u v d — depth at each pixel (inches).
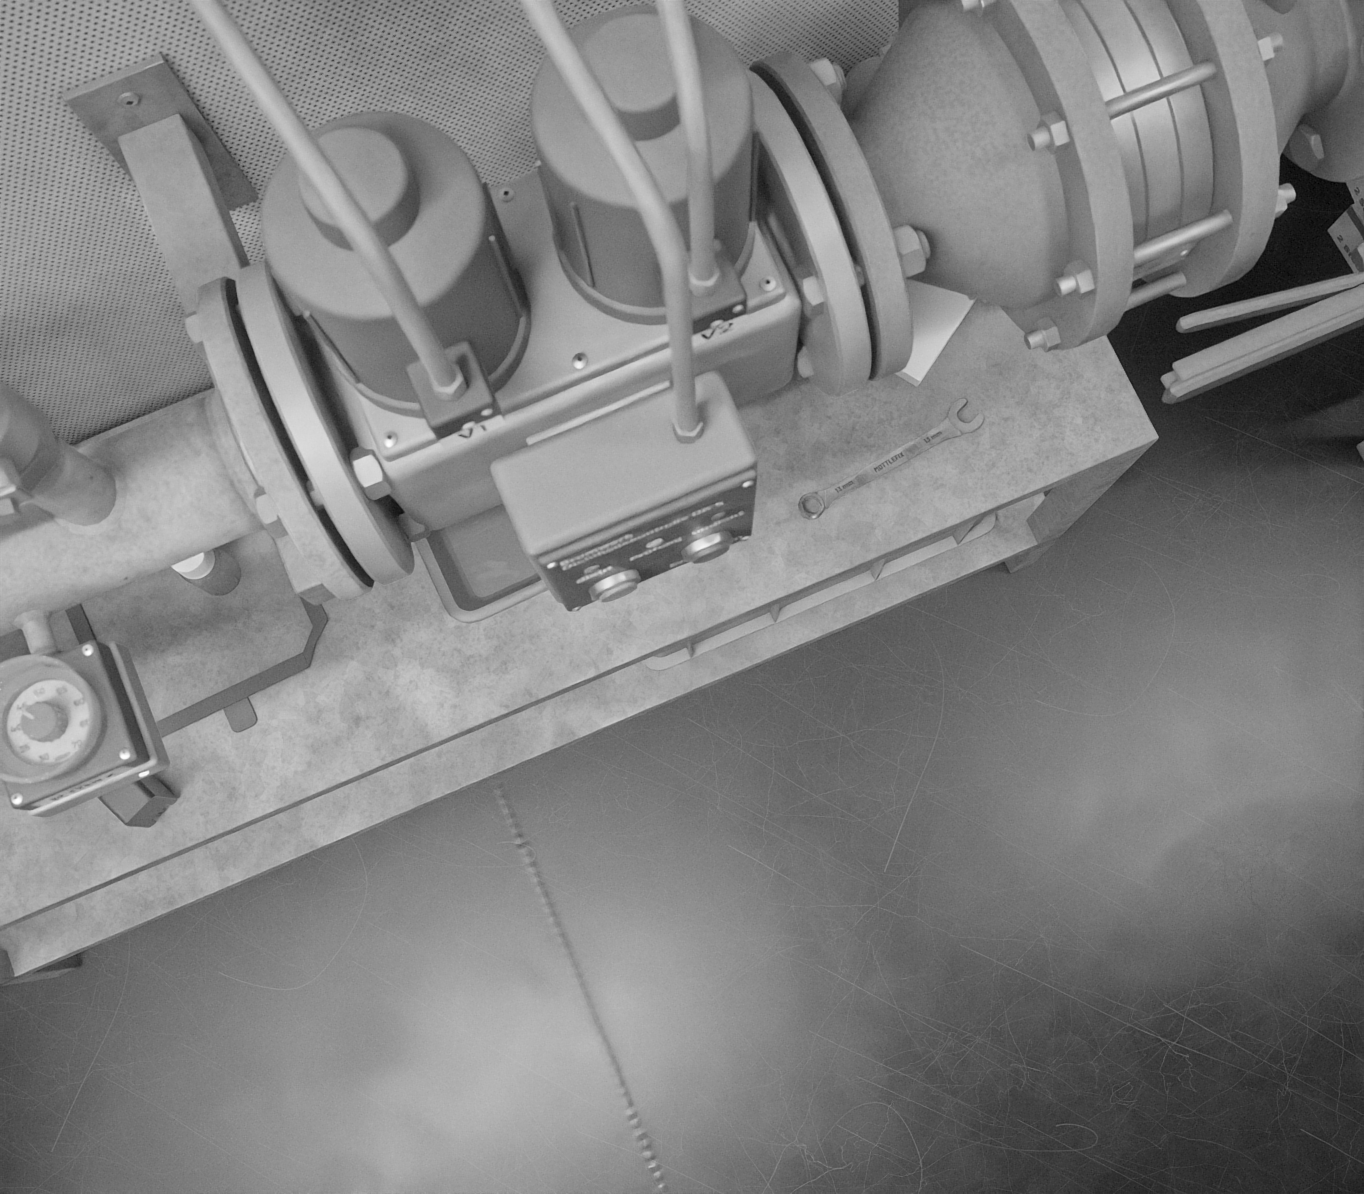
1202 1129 64.71
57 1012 67.06
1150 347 71.11
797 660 68.92
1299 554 69.11
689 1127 65.36
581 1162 65.24
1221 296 71.46
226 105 36.55
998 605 69.10
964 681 68.51
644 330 29.54
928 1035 65.76
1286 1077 64.99
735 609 48.68
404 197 23.45
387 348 25.74
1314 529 69.30
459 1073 66.06
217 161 38.25
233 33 20.19
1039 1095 65.17
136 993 67.11
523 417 30.00
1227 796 67.23
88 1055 66.68
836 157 29.40
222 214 35.49
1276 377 70.66
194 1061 66.50
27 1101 66.40
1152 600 68.93
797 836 67.48
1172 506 69.69
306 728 48.39
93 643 30.85
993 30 30.16
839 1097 65.40
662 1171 65.07
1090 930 66.36
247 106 36.92
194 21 33.23
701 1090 65.63
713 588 48.82
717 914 66.97
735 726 68.46
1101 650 68.58
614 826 67.81
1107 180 29.08
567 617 48.79
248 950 67.30
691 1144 65.23
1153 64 29.62
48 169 36.09
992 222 30.90
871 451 49.49
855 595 63.00
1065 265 31.58
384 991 66.80
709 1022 66.14
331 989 66.88
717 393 29.59
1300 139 34.97
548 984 66.64
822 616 62.88
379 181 23.30
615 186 24.54
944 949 66.40
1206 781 67.38
